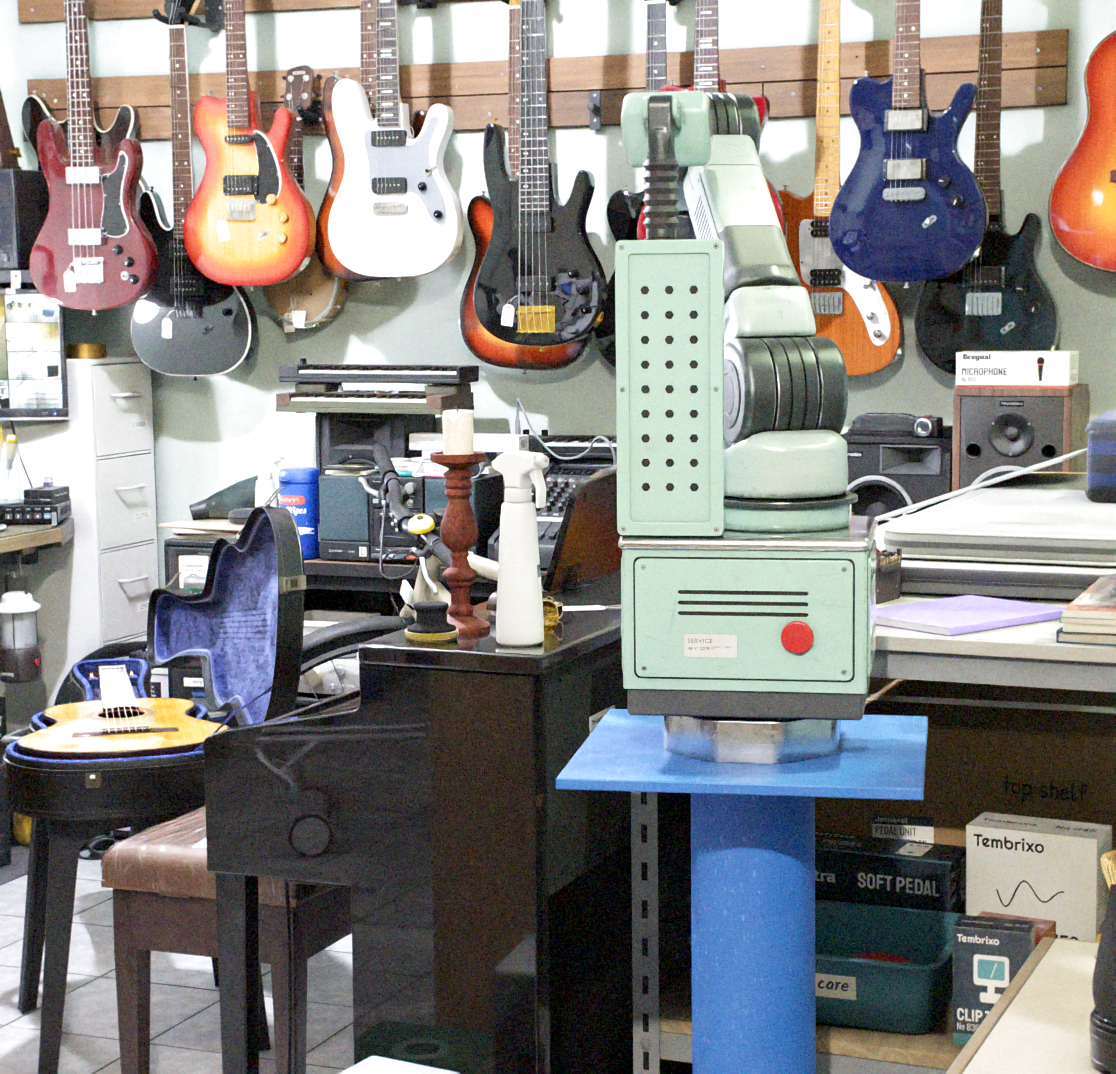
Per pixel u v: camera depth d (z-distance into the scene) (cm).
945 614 289.4
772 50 515.7
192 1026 431.3
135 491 582.4
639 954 299.1
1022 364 478.1
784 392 236.9
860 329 501.7
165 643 496.8
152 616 497.6
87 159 541.9
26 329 560.2
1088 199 473.5
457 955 285.9
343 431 541.3
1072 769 329.9
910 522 322.7
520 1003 283.3
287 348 574.9
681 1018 299.0
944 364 495.3
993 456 482.6
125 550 579.2
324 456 542.3
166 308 564.5
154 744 400.1
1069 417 475.4
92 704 437.5
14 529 538.3
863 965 291.9
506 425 554.2
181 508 592.6
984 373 481.5
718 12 489.4
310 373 542.6
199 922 361.9
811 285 504.9
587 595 326.1
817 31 513.3
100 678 461.6
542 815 281.5
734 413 239.6
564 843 288.6
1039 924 298.0
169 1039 424.4
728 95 260.7
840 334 503.6
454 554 294.3
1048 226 498.8
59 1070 409.7
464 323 540.6
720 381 232.8
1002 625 284.9
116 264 543.4
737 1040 245.7
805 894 246.0
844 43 509.2
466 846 283.6
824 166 500.4
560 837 287.4
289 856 293.7
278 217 534.1
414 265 523.7
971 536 313.8
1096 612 271.3
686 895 375.2
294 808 292.6
